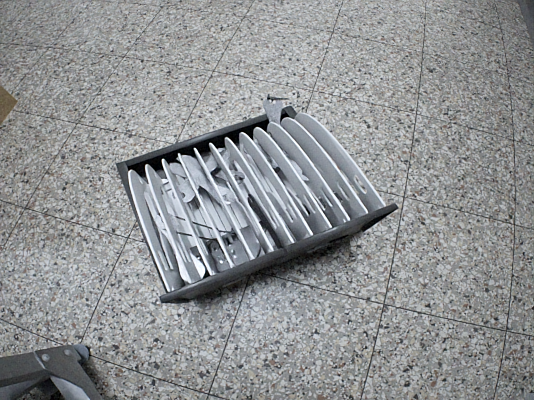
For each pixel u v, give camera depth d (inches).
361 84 35.51
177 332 25.72
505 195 30.41
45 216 29.47
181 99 34.61
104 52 37.60
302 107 34.21
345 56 37.17
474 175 31.23
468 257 28.06
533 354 24.63
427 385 24.05
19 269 27.50
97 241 28.58
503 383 23.83
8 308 26.15
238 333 25.73
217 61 36.75
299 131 22.33
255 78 35.74
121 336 25.53
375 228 29.12
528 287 26.93
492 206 29.96
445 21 40.33
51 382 22.17
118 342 25.34
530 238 28.70
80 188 30.57
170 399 23.74
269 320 26.12
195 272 19.88
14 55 37.99
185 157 25.55
